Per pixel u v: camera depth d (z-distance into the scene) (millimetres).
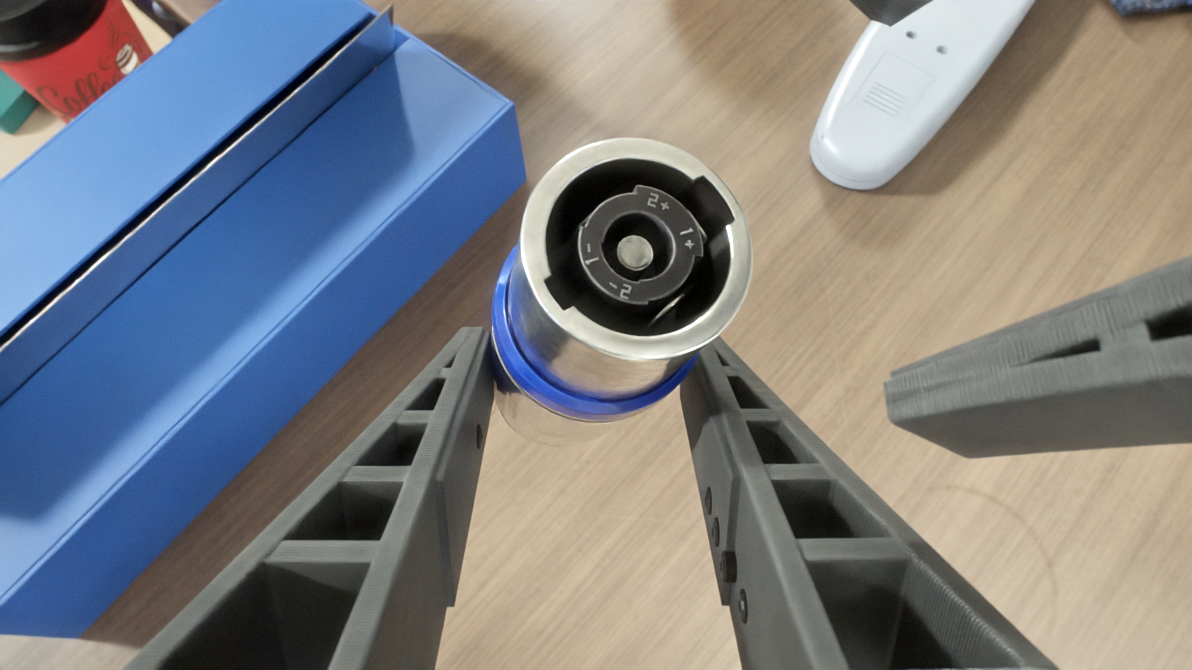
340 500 87
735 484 88
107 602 271
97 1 428
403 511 80
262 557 73
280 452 293
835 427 291
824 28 362
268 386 271
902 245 319
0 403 249
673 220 88
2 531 234
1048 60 353
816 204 327
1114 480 281
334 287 267
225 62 300
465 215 310
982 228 321
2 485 240
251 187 278
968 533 276
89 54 441
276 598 75
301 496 83
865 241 320
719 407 103
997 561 272
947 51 327
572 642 266
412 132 285
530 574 274
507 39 364
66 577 243
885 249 318
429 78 294
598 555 276
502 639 266
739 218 89
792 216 325
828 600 75
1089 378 55
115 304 262
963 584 69
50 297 283
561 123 346
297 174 280
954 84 321
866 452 287
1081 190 327
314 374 291
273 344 259
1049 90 346
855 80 323
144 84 297
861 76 324
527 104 350
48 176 283
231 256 268
